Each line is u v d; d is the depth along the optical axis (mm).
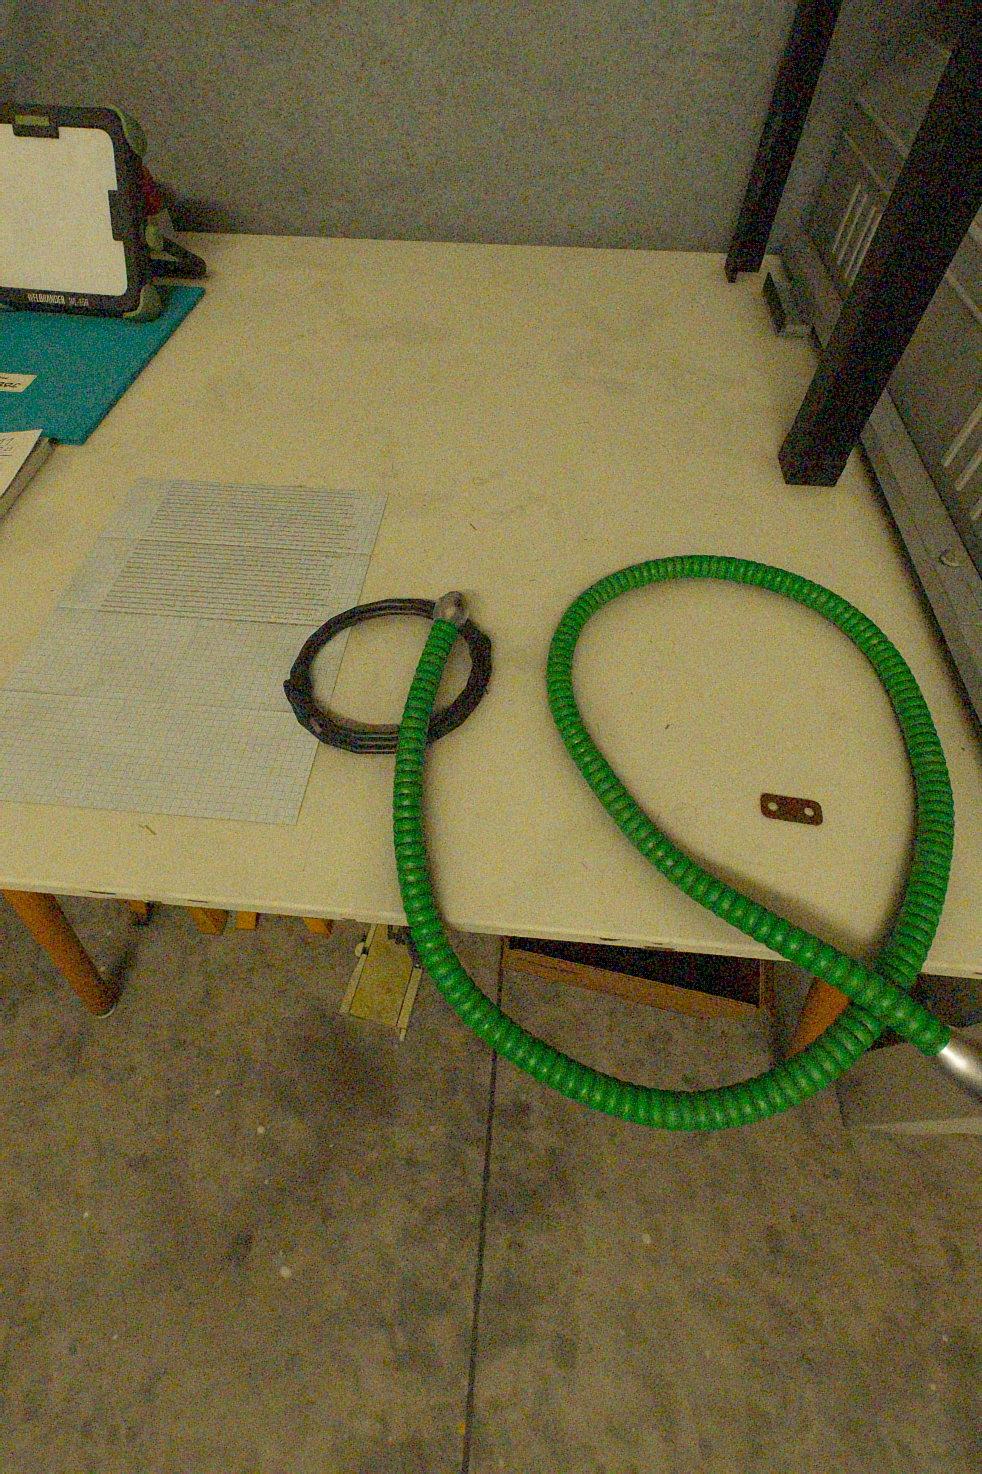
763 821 352
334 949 1054
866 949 313
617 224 781
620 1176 883
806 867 337
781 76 609
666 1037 981
